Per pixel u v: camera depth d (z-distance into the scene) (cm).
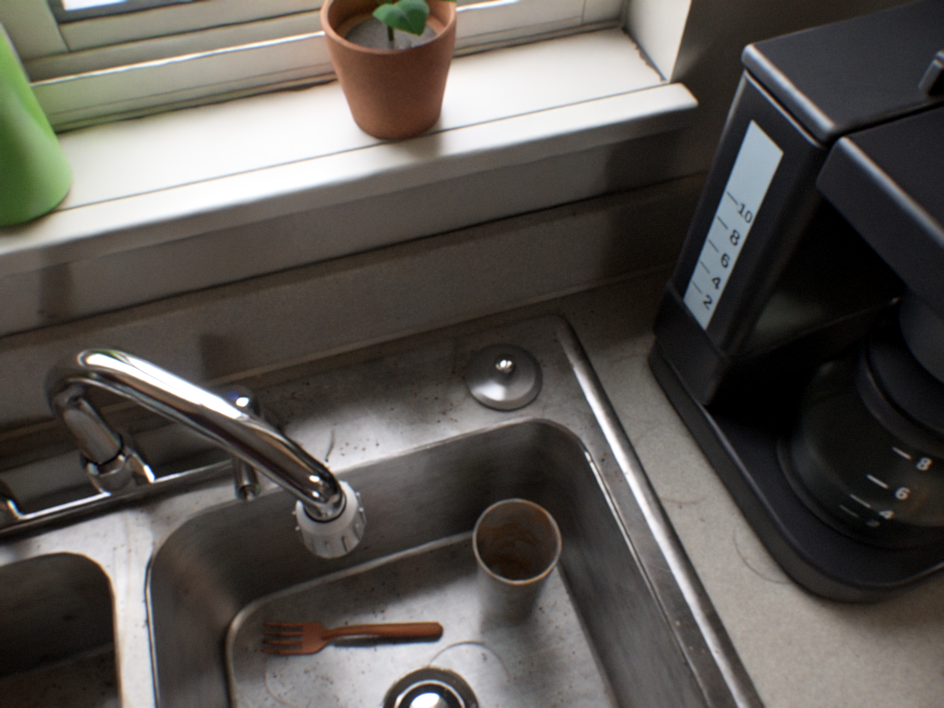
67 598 64.8
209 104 59.0
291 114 58.5
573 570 74.9
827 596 57.4
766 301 52.1
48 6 55.0
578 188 67.6
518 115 58.9
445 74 54.2
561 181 66.2
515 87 60.7
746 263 51.0
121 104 57.4
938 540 56.7
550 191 66.7
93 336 59.9
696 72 61.3
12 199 49.6
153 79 56.7
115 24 57.3
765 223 48.0
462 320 73.1
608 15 65.0
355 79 52.2
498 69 62.0
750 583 59.1
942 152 39.6
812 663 55.8
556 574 77.5
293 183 54.2
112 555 59.5
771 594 58.6
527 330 72.2
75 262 56.5
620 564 63.2
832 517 57.4
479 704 70.5
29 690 70.7
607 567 66.1
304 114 58.5
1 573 59.2
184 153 55.8
